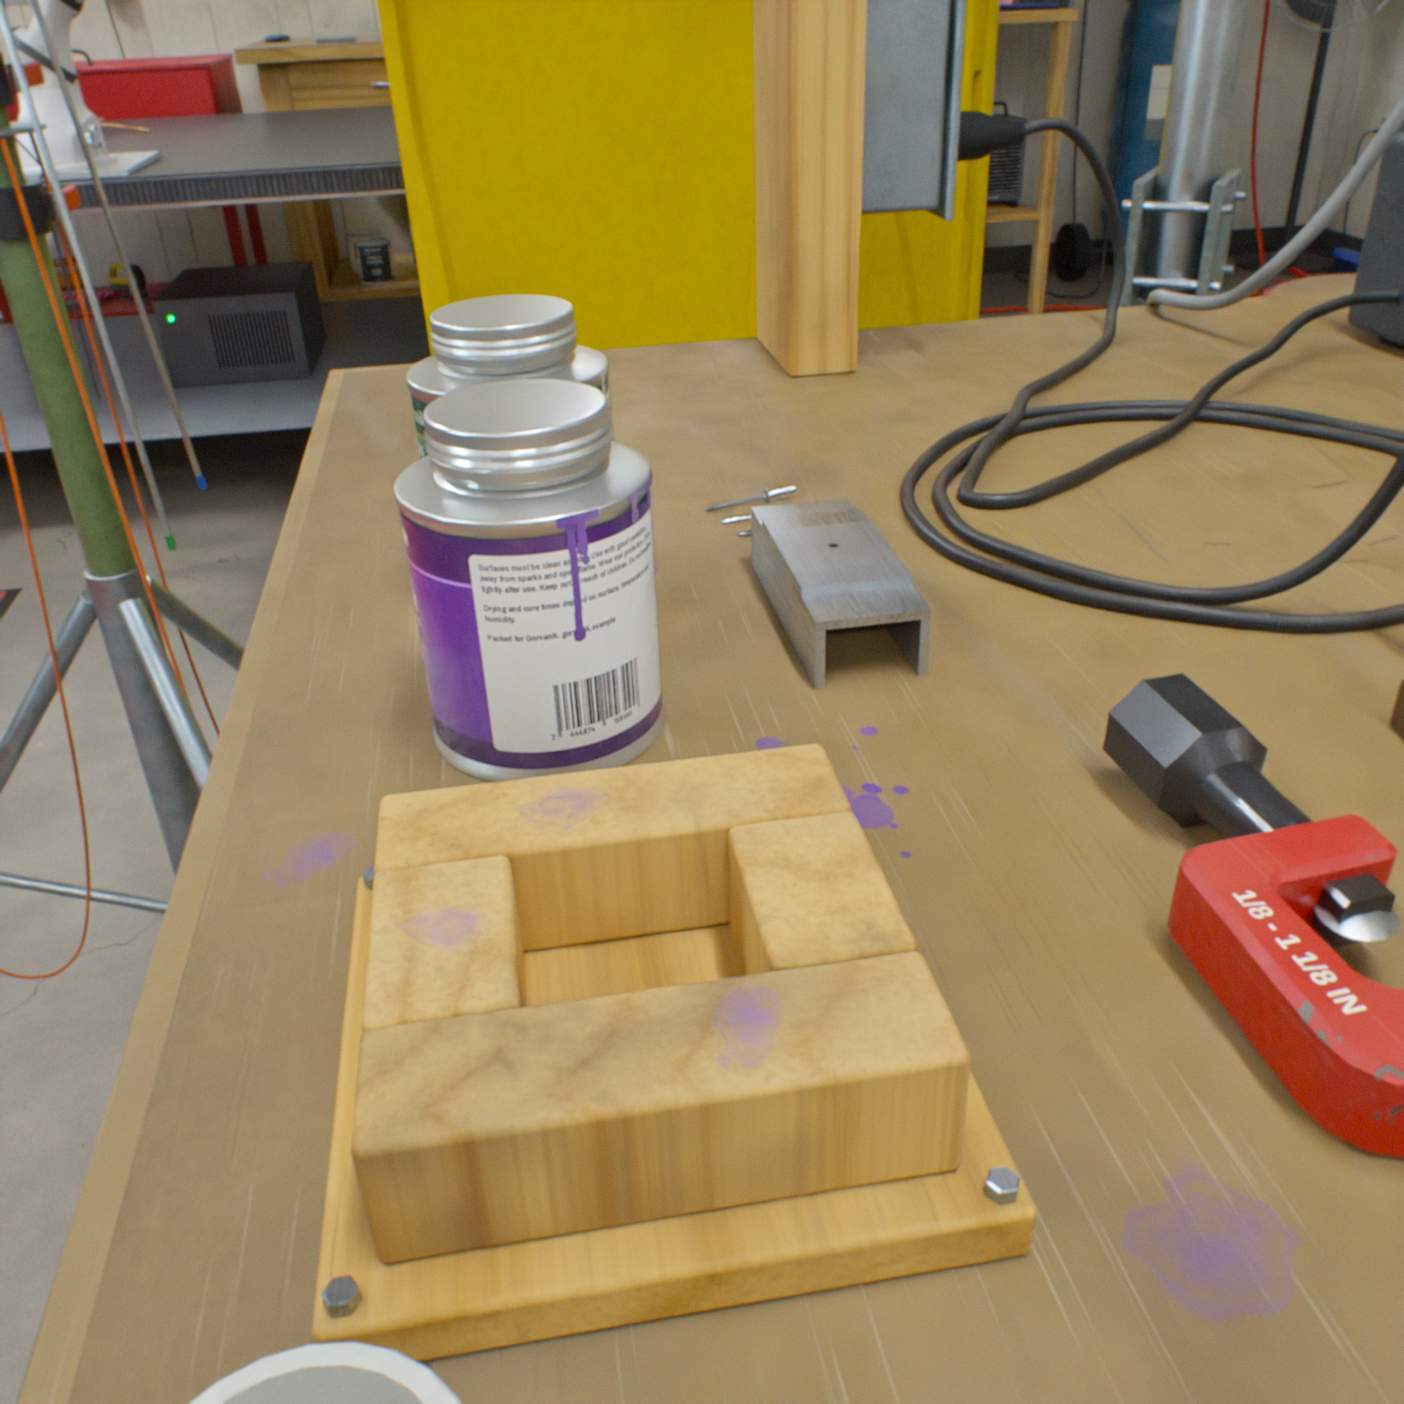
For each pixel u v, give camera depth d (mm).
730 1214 216
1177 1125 243
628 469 341
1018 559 465
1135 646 411
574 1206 209
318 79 3635
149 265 4369
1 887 1741
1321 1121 239
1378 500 395
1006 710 379
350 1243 213
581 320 2038
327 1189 224
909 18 626
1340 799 334
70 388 1158
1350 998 239
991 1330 209
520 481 320
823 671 392
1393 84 4458
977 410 629
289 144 2826
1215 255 1048
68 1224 1261
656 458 585
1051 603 440
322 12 4091
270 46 3605
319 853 329
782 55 626
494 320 415
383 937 238
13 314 1125
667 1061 209
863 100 627
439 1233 207
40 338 1129
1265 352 630
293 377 3053
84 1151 1340
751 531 500
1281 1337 206
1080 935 291
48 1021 1511
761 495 529
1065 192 4762
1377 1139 232
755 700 389
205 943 300
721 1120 205
